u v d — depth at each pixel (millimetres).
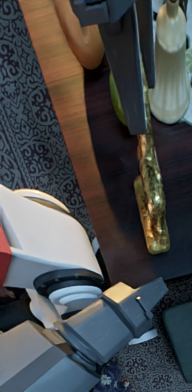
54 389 95
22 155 670
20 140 657
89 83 216
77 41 183
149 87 146
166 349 934
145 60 132
